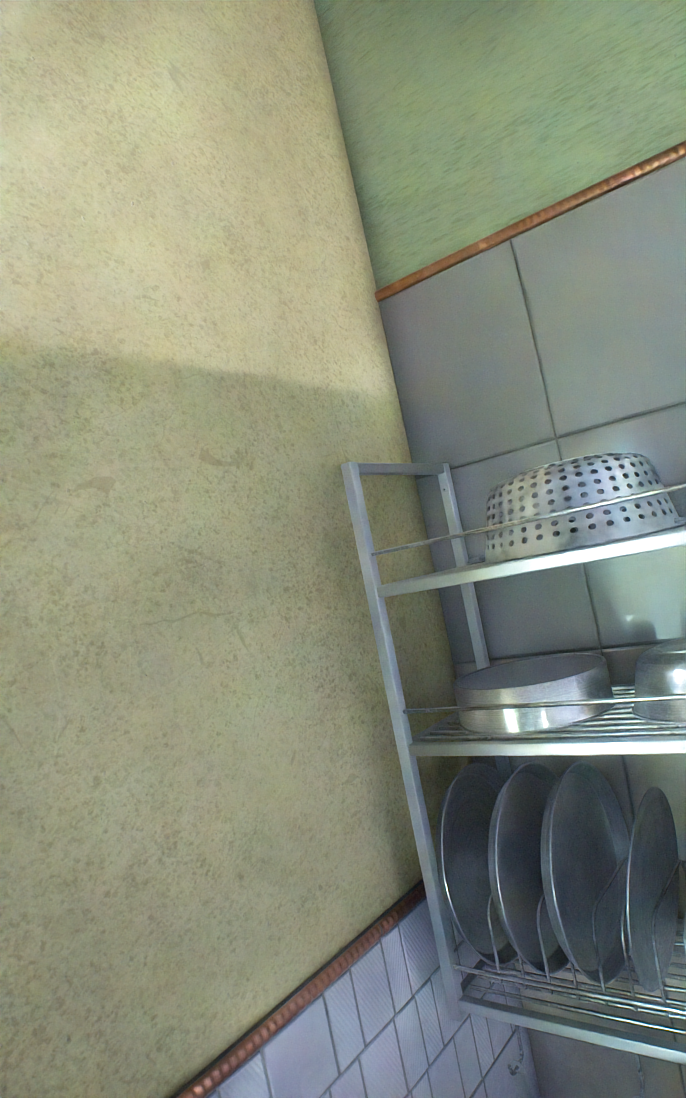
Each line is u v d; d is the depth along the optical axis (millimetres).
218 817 697
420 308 1085
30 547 596
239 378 842
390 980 840
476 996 977
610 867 918
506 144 982
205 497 765
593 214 909
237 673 754
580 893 833
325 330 1002
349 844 840
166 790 656
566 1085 1036
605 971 816
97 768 606
